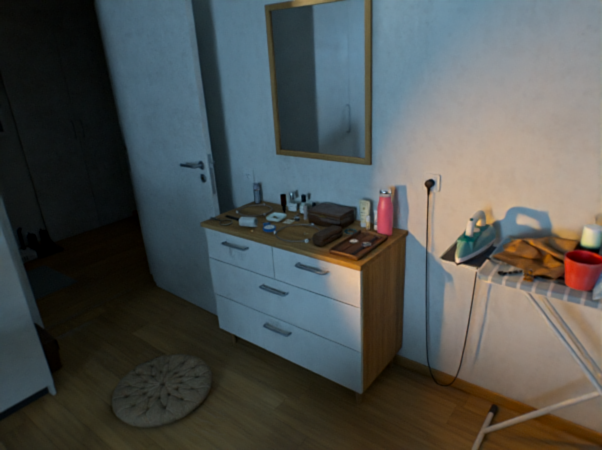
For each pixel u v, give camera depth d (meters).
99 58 4.363
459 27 1.655
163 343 2.668
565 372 1.836
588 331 1.726
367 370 2.017
